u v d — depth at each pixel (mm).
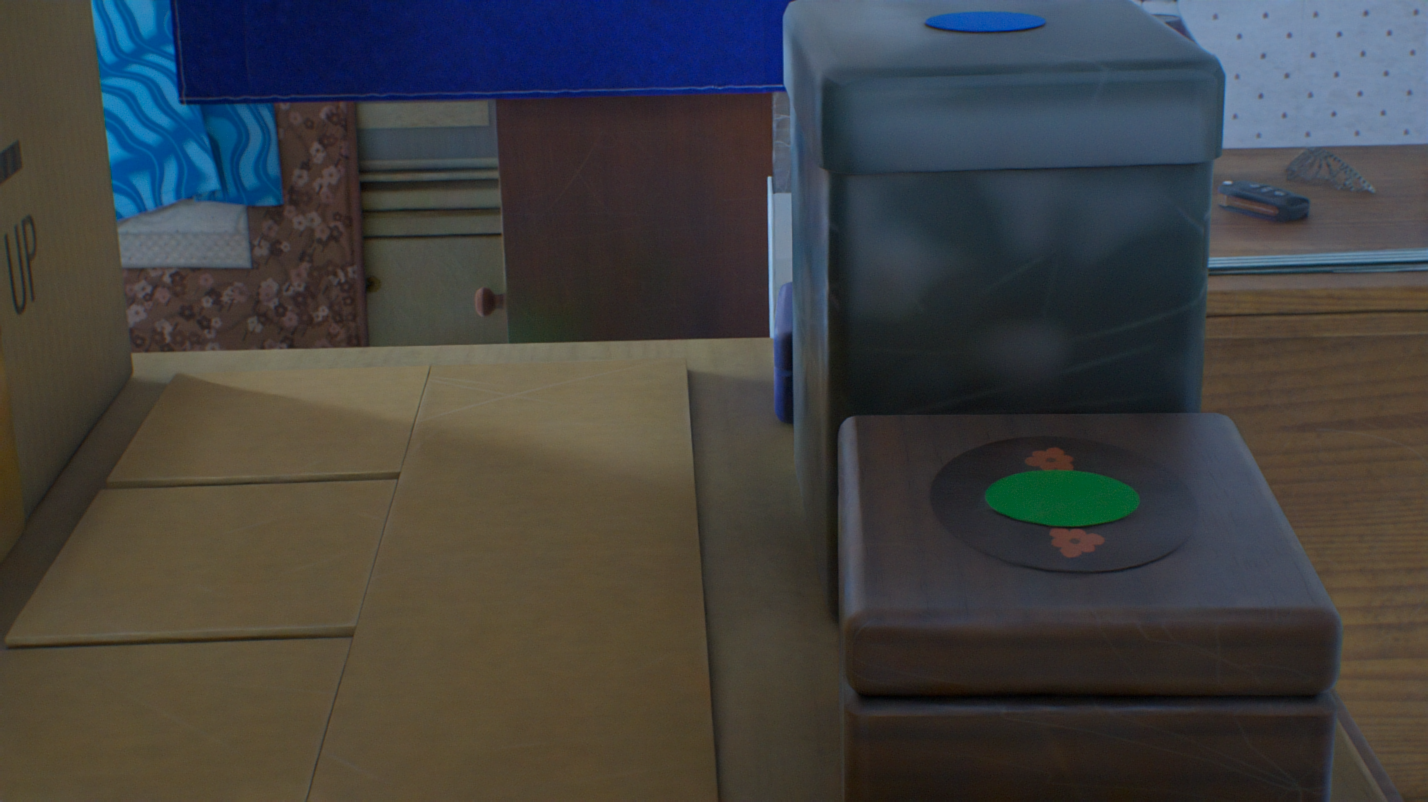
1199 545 377
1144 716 355
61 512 580
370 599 512
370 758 438
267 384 667
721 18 1781
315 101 1798
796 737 451
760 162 2307
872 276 470
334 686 469
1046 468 413
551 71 1793
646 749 439
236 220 2804
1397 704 1735
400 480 586
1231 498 397
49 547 557
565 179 2310
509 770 432
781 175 2006
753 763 441
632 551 536
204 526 558
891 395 479
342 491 580
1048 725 357
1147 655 352
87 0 647
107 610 509
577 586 517
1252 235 1753
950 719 357
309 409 644
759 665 483
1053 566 369
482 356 703
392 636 492
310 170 2781
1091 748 358
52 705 463
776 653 489
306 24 1778
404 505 569
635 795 421
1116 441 427
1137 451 421
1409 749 1748
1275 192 1809
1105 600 356
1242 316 1612
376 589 518
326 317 2826
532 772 431
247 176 2755
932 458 420
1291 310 1610
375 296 2865
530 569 527
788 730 454
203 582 524
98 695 467
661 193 2316
